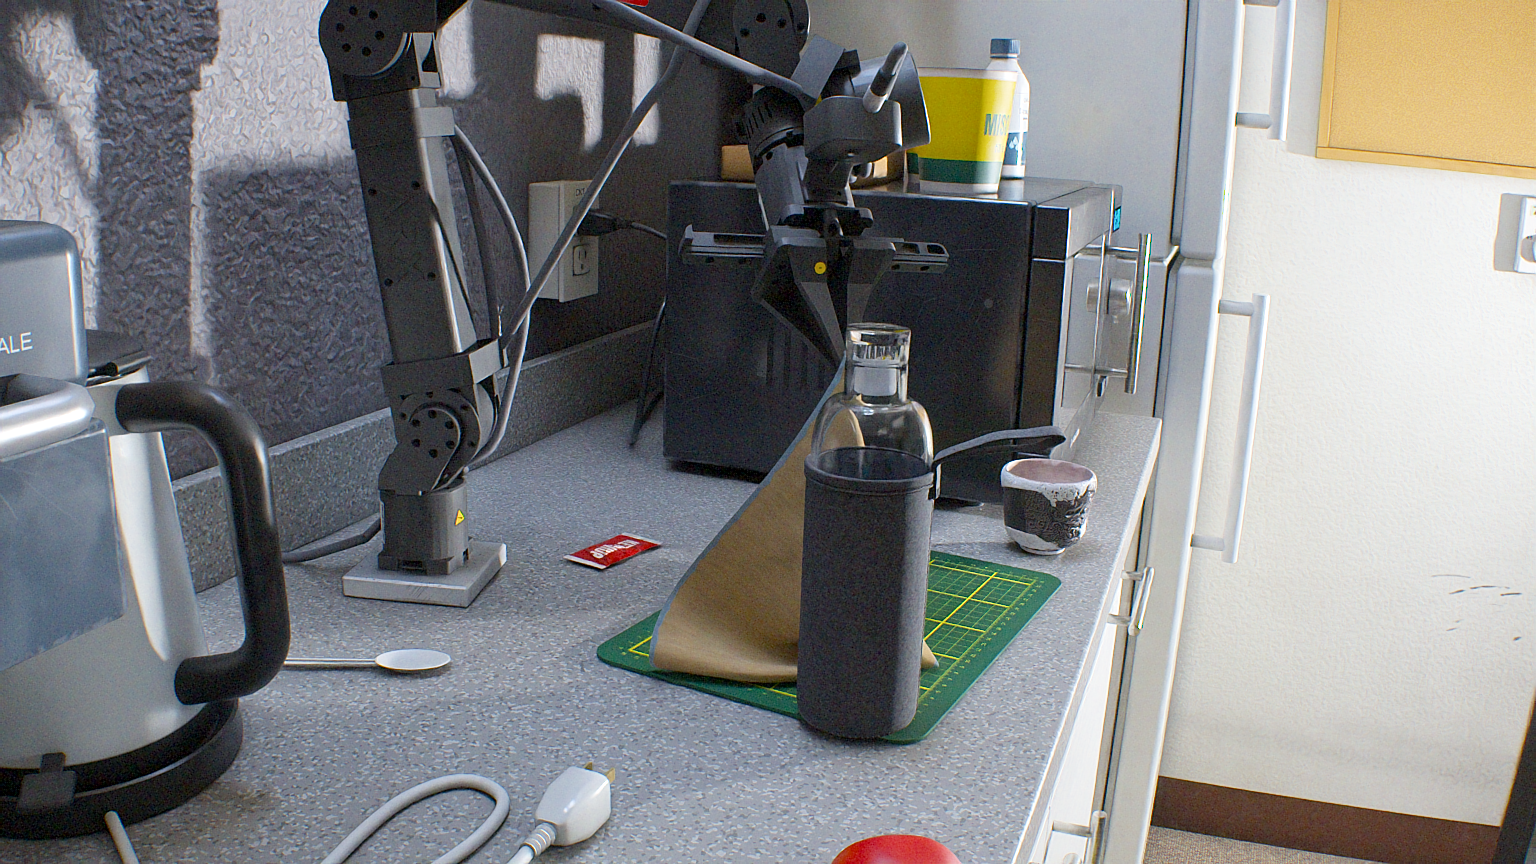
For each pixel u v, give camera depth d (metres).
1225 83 1.385
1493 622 1.917
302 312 0.933
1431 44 1.768
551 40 1.220
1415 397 1.897
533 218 1.221
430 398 0.823
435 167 0.809
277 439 0.923
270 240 0.890
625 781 0.628
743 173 1.109
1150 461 1.292
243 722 0.662
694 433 1.149
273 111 0.873
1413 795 2.021
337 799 0.593
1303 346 1.947
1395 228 1.857
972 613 0.853
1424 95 1.788
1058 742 0.689
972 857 0.570
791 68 0.759
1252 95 1.895
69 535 0.316
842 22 1.531
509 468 1.161
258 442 0.556
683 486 1.127
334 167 0.946
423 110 0.789
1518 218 1.783
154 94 0.765
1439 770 1.996
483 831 0.565
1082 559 0.973
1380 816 2.046
